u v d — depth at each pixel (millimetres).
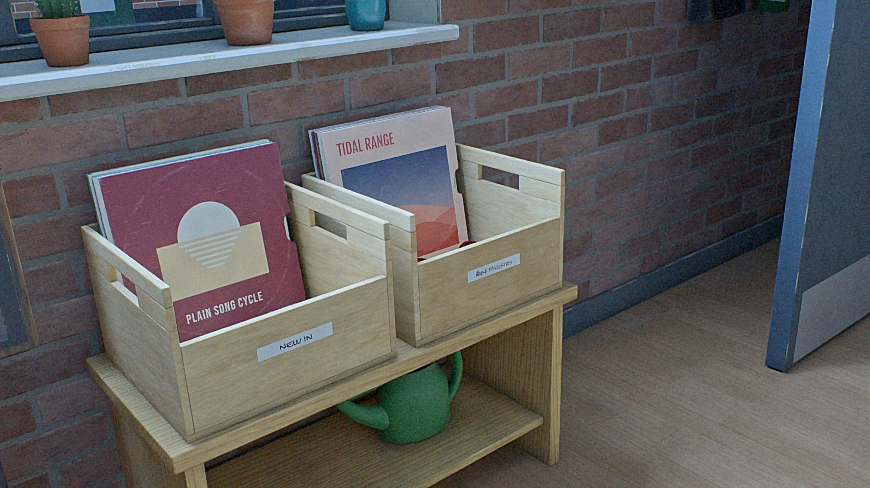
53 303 1340
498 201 1644
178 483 1178
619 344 2220
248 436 1168
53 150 1276
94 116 1304
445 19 1710
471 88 1812
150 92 1349
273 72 1486
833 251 2037
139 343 1187
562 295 1561
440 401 1628
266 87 1487
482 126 1862
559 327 1615
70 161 1298
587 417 1892
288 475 1535
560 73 1988
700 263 2626
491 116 1875
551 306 1548
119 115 1329
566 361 2142
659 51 2217
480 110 1846
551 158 2044
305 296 1523
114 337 1294
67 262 1336
